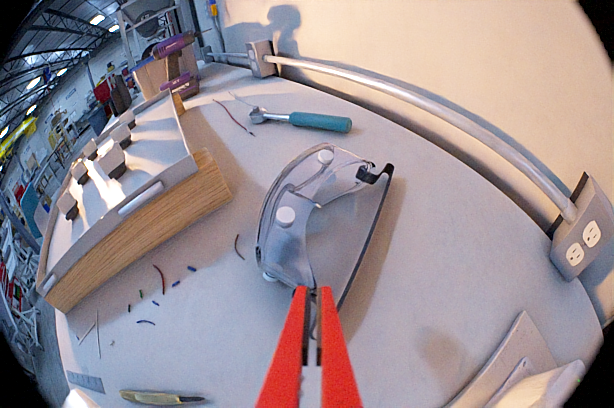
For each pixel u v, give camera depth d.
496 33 0.128
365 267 0.186
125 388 0.090
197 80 0.608
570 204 0.090
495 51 0.149
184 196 0.220
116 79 0.725
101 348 0.119
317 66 0.384
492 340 0.103
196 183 0.221
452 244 0.182
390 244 0.197
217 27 0.876
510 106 0.175
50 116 4.607
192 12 1.013
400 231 0.204
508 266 0.146
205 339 0.151
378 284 0.173
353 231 0.213
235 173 0.297
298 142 0.326
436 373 0.104
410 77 0.307
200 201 0.236
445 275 0.163
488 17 0.121
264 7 0.491
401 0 0.214
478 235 0.180
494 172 0.251
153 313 0.167
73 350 0.092
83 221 0.187
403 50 0.283
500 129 0.209
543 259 0.128
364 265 0.187
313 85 0.553
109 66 2.819
